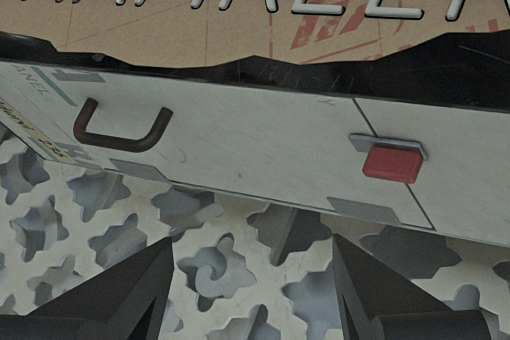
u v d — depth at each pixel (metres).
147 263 0.218
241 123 0.583
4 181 1.436
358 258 0.217
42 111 0.714
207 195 1.218
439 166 0.525
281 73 0.521
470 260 0.838
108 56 0.596
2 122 0.780
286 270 0.929
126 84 0.600
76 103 0.669
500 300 0.810
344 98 0.499
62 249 1.093
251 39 0.545
